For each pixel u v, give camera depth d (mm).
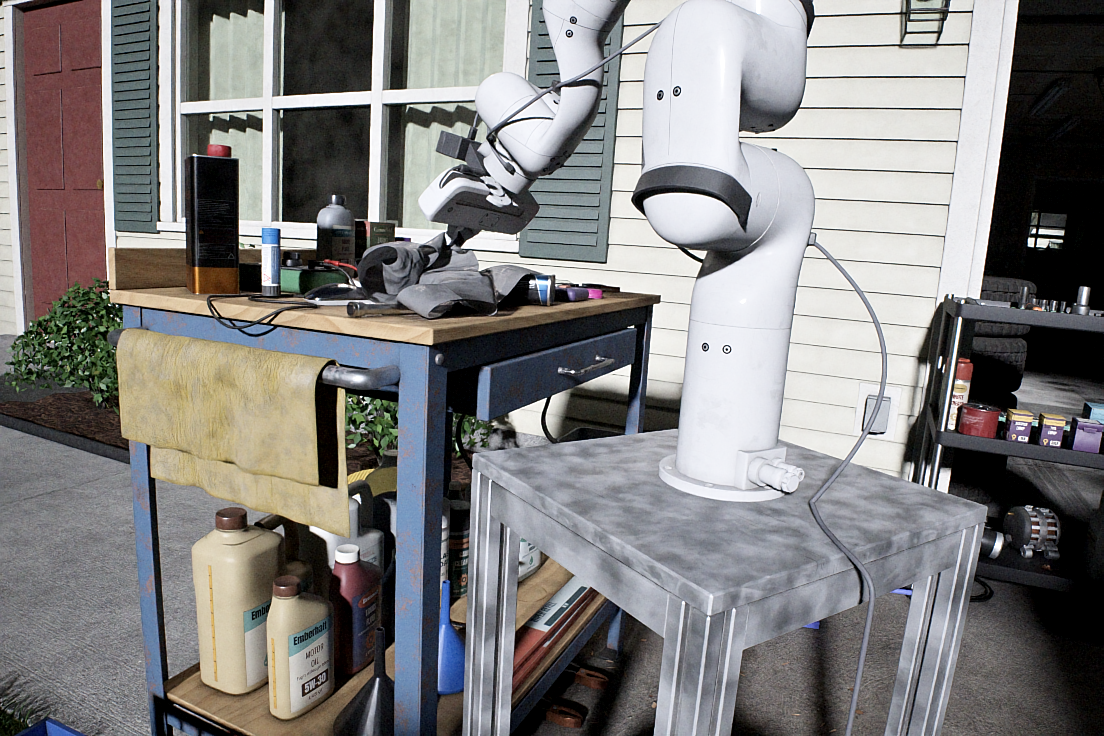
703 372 659
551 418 3044
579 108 837
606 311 1278
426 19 3266
